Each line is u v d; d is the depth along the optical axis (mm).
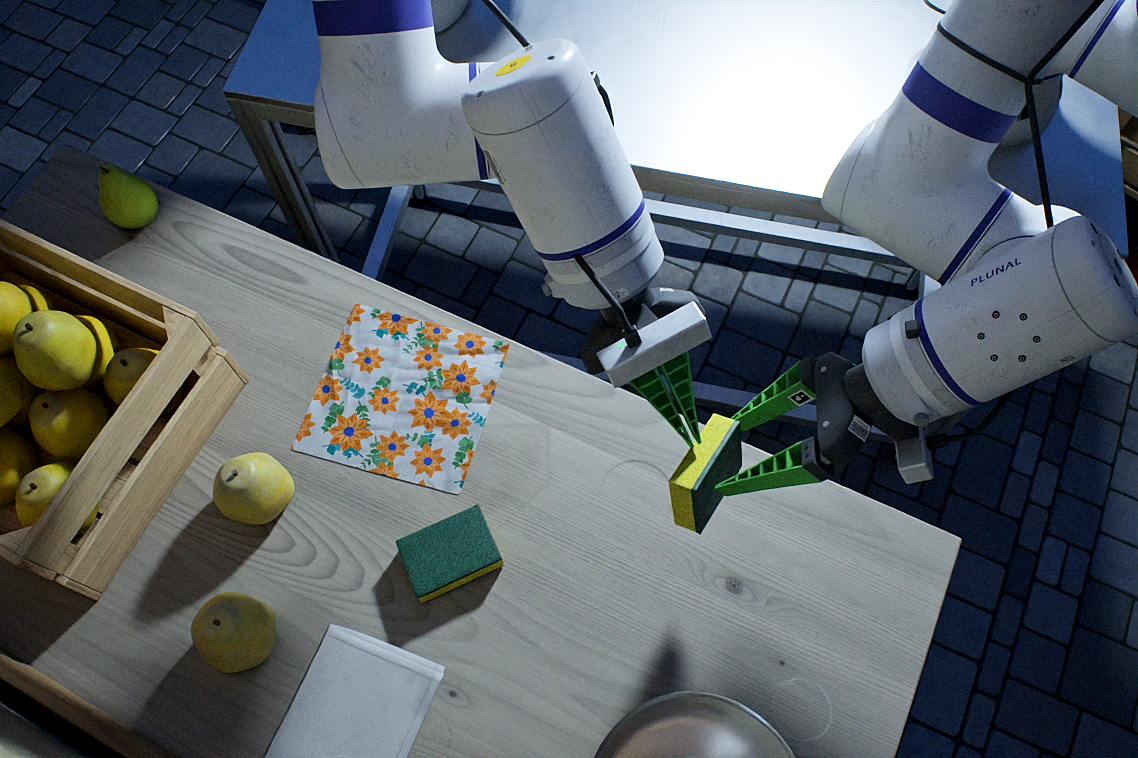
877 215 812
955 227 781
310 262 1174
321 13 731
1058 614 1813
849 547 1028
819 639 985
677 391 841
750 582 1009
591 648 977
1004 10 698
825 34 1317
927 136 764
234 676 959
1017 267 671
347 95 749
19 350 907
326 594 997
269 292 1154
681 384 847
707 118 1249
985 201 777
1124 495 1922
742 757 910
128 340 1107
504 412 1090
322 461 1061
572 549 1021
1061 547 1870
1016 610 1815
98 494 914
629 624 988
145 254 1175
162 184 2214
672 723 916
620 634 983
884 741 943
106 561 974
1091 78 1071
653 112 1252
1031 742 1712
